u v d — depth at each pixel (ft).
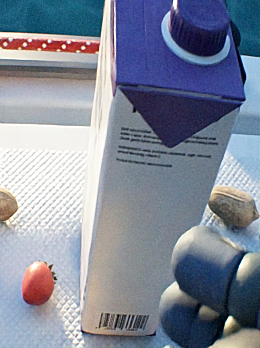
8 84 1.548
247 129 1.717
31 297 1.075
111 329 1.107
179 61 0.680
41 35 1.583
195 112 0.670
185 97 0.651
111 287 0.975
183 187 0.777
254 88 1.743
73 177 1.344
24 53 1.527
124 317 1.066
